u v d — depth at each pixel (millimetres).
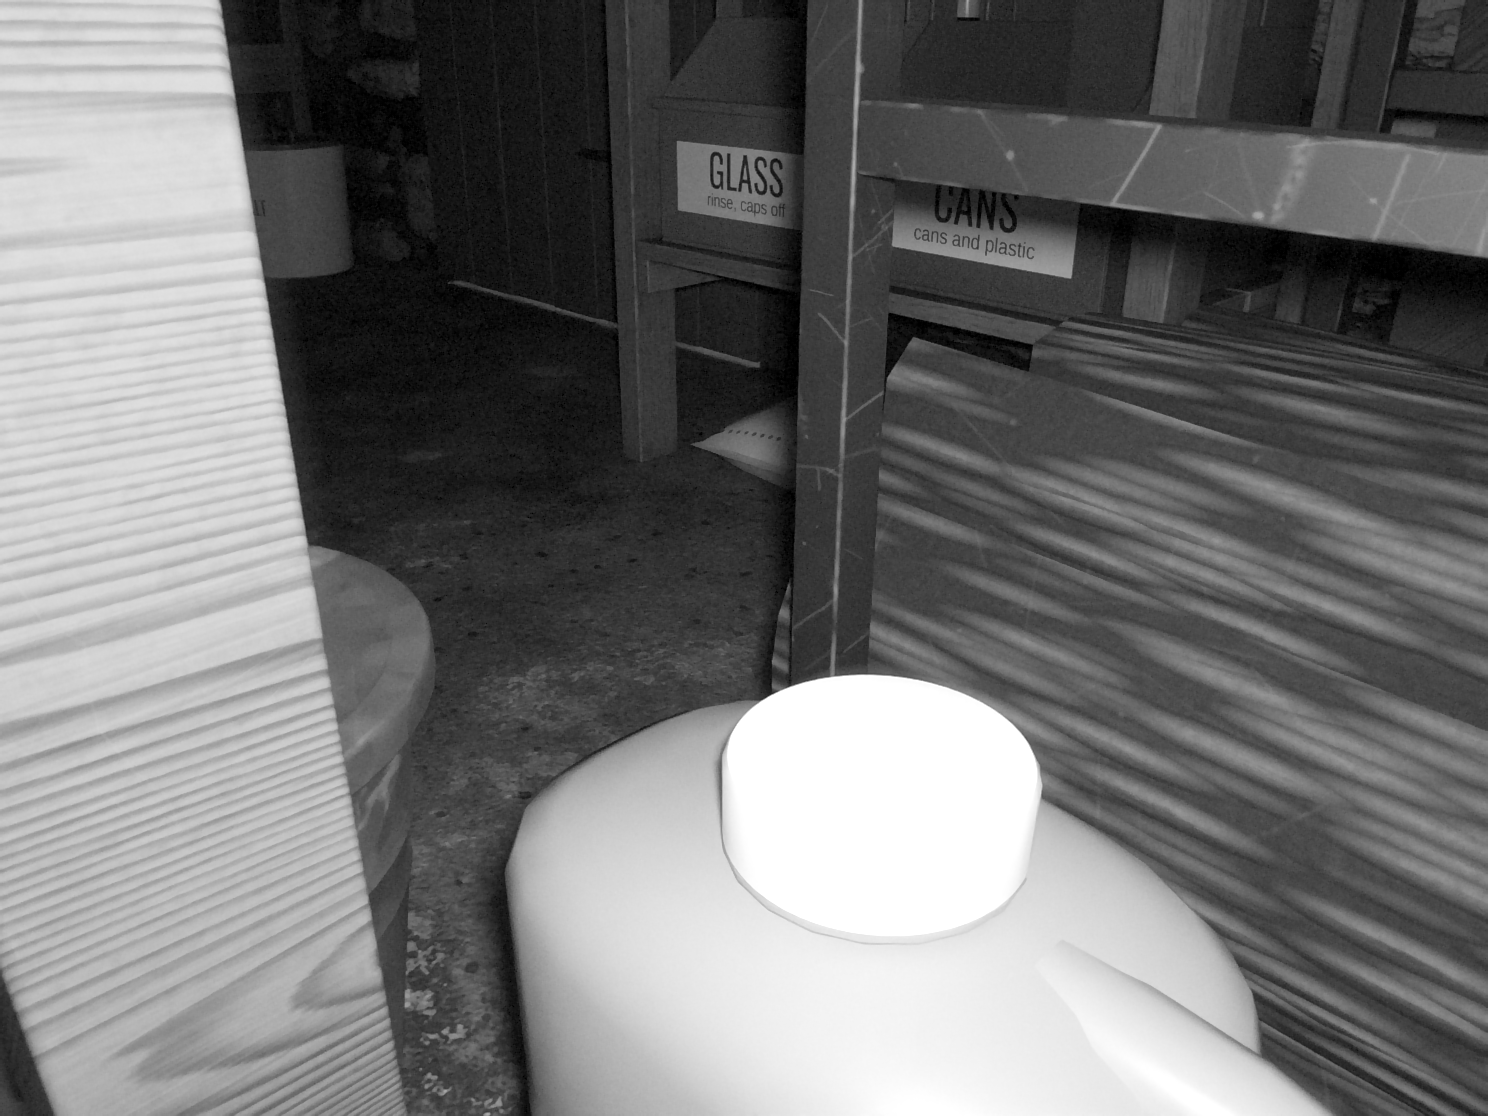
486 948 721
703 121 1257
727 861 320
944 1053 269
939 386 536
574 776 379
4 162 211
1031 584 485
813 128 413
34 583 238
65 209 221
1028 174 359
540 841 353
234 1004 304
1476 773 376
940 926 288
